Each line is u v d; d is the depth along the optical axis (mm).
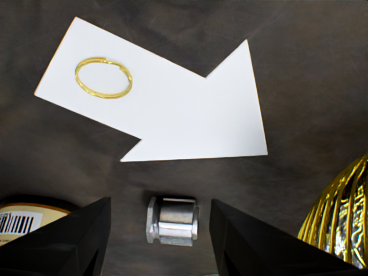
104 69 229
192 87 235
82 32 209
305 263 90
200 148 281
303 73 219
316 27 195
